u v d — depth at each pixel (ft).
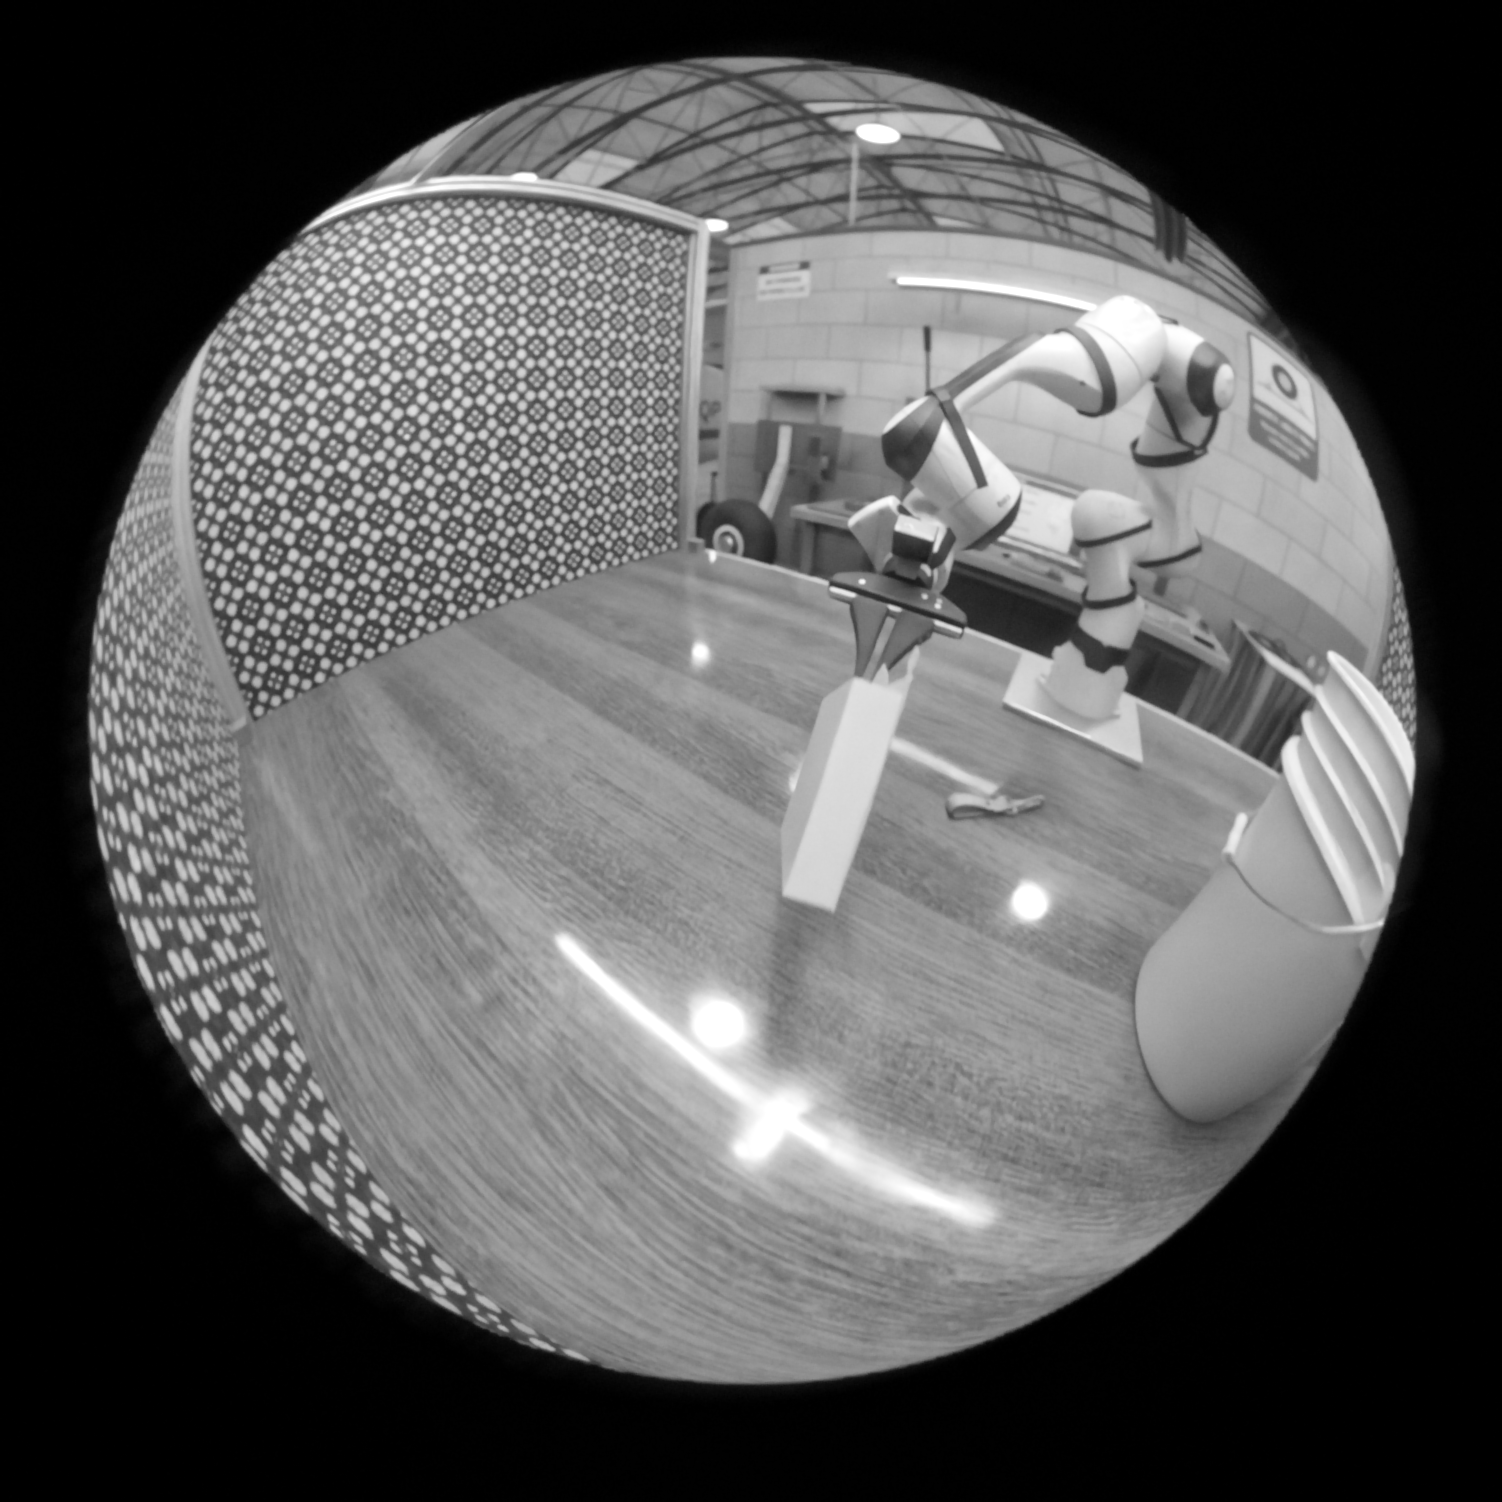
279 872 1.209
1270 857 0.668
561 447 3.093
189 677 1.122
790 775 1.953
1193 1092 0.649
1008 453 5.816
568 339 2.642
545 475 3.104
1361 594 2.421
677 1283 0.514
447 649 2.696
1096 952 1.250
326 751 1.805
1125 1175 0.587
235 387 0.957
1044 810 1.832
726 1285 0.520
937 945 1.324
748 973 1.241
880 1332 0.354
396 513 2.320
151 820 0.478
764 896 1.466
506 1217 0.580
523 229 1.814
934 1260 0.541
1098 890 1.468
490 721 2.114
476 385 2.324
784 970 1.254
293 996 0.863
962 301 4.934
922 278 4.259
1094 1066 0.922
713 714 2.275
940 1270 0.510
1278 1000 0.475
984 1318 0.301
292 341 1.133
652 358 3.290
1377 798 0.294
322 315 1.193
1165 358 1.045
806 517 5.779
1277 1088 0.485
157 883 0.402
